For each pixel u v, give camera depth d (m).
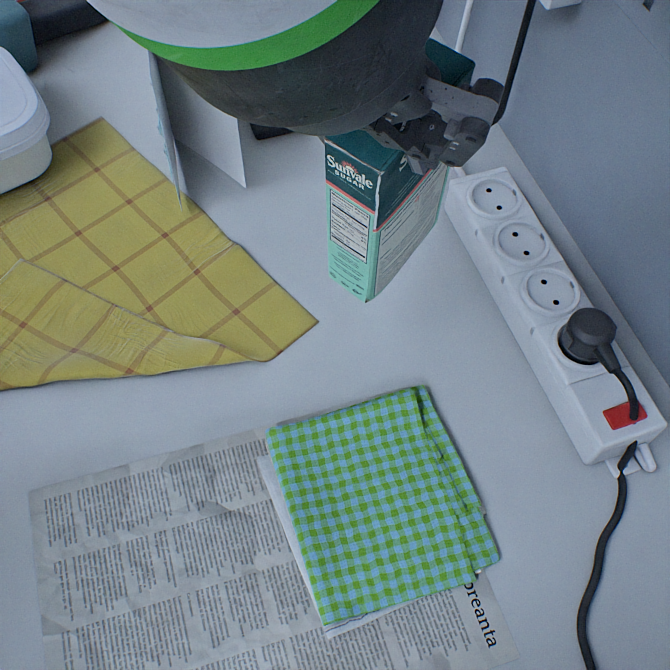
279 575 0.511
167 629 0.491
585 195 0.634
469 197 0.638
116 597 0.501
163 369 0.584
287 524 0.523
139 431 0.566
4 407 0.574
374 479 0.535
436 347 0.610
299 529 0.507
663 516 0.538
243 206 0.686
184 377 0.591
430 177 0.463
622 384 0.518
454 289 0.641
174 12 0.163
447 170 0.496
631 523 0.535
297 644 0.487
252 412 0.576
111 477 0.545
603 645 0.491
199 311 0.623
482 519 0.527
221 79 0.207
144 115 0.747
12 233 0.663
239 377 0.592
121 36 0.811
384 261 0.496
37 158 0.673
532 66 0.659
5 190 0.676
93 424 0.568
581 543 0.527
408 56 0.229
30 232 0.664
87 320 0.614
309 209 0.686
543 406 0.583
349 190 0.417
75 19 0.784
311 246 0.663
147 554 0.516
